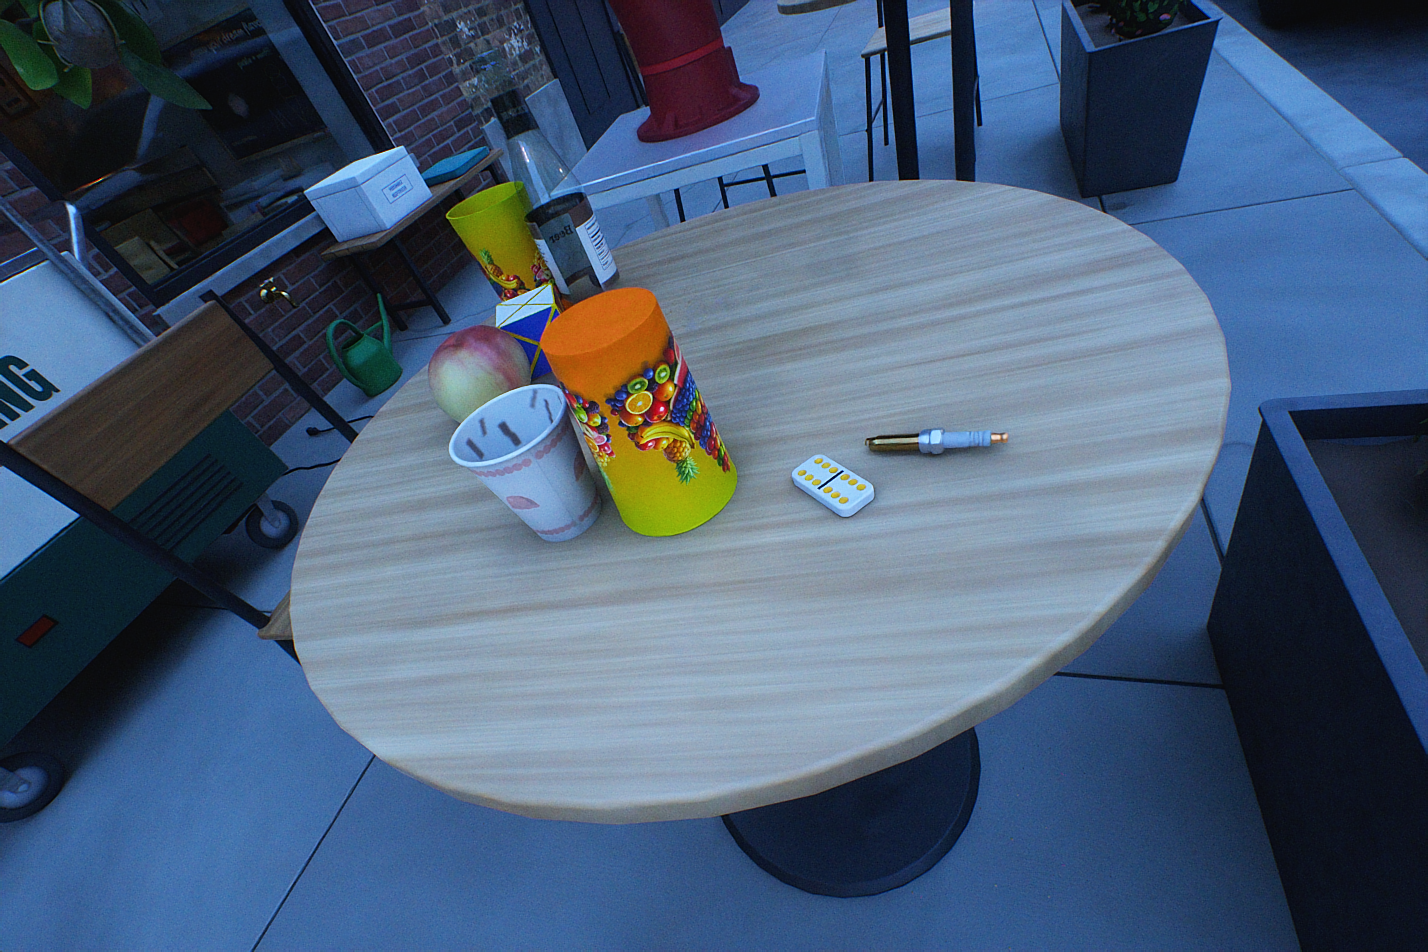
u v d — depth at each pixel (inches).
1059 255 18.52
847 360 17.89
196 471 65.62
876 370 17.14
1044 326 16.35
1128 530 11.42
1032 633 10.58
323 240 108.73
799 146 33.59
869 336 18.43
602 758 11.28
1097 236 18.65
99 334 58.52
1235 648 33.48
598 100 188.42
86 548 57.44
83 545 57.26
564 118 172.18
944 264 20.11
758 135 33.46
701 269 25.54
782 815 36.75
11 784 54.46
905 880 33.08
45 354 55.10
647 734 11.35
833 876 33.93
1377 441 27.28
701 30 35.81
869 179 104.66
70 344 56.63
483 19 145.72
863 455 14.90
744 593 13.00
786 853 35.37
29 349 54.17
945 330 17.52
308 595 17.48
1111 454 12.76
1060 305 16.79
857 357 17.85
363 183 100.48
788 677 11.33
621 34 77.83
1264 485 28.68
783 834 36.06
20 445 27.64
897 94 81.57
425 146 129.22
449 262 134.81
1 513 52.48
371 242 101.91
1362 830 21.97
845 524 13.53
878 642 11.30
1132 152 74.79
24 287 53.94
